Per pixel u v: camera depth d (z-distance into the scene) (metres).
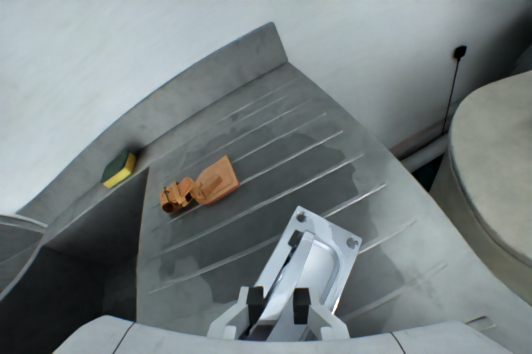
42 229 0.599
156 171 0.411
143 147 0.508
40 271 0.475
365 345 0.071
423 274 0.147
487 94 0.341
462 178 0.287
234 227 0.256
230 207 0.277
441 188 0.401
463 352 0.061
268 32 0.402
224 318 0.099
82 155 0.457
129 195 0.484
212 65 0.421
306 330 0.135
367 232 0.191
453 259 0.142
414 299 0.141
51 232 0.519
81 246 0.565
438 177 0.440
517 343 0.104
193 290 0.226
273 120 0.349
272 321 0.107
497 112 0.306
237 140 0.357
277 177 0.275
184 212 0.305
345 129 0.276
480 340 0.064
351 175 0.233
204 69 0.422
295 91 0.376
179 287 0.235
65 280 0.525
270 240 0.226
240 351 0.073
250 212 0.259
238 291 0.206
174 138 0.461
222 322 0.096
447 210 0.365
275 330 0.137
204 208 0.295
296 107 0.345
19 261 0.648
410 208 0.185
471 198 0.264
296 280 0.119
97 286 0.624
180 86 0.432
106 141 0.459
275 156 0.298
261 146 0.321
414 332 0.072
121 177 0.453
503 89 0.331
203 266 0.240
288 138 0.309
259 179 0.285
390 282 0.157
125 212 0.520
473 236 0.279
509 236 0.213
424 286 0.143
